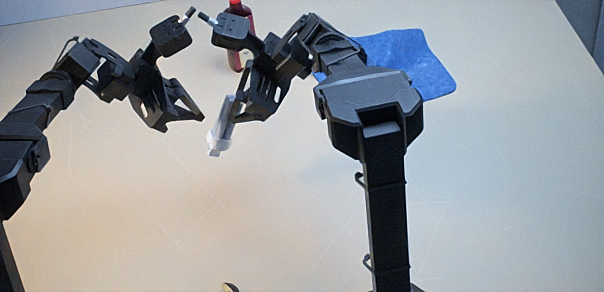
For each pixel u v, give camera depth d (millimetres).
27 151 941
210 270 1358
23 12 1851
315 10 1816
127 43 1786
